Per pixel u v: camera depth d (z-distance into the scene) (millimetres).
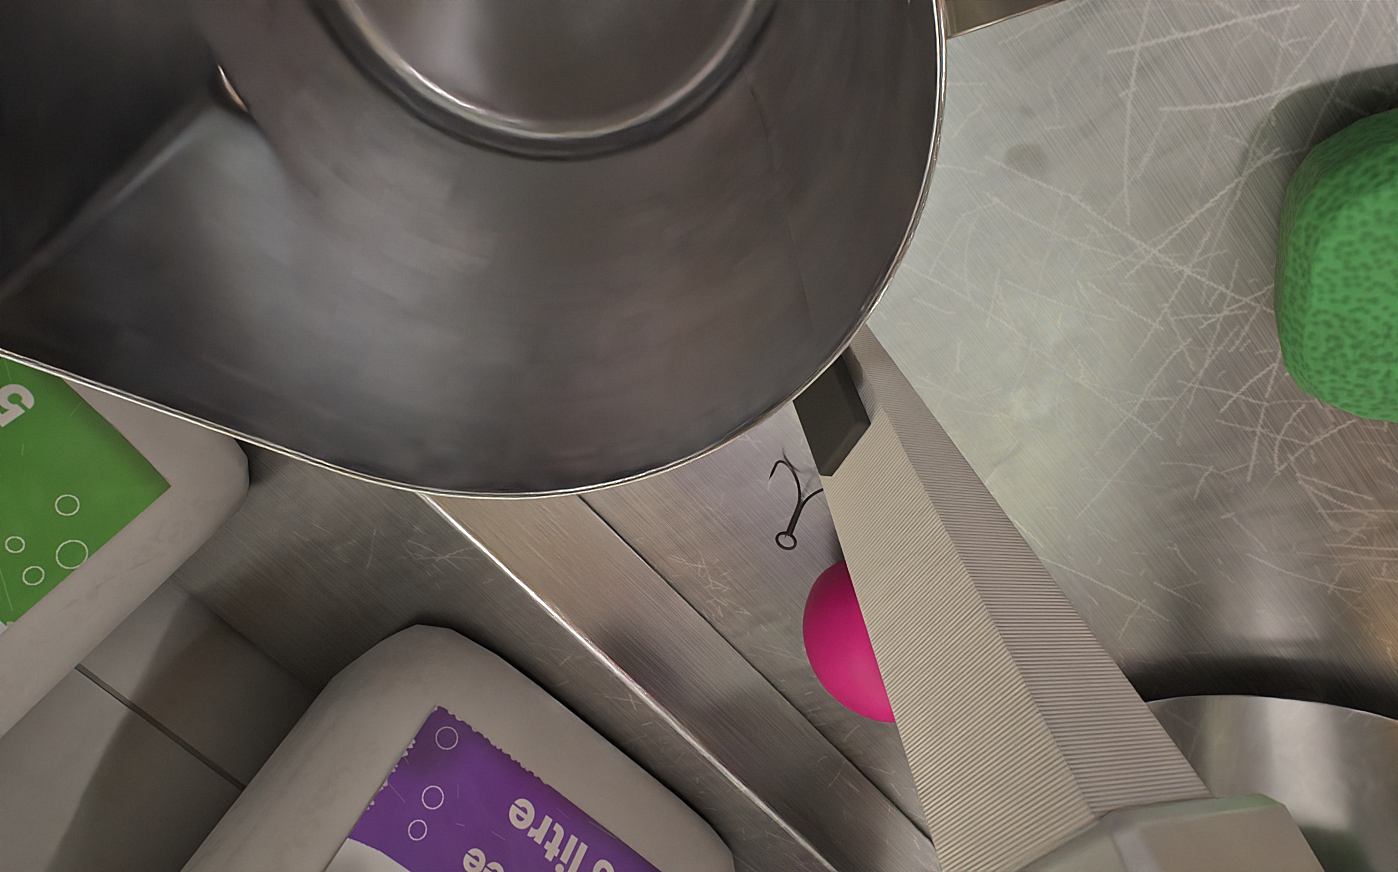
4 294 89
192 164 116
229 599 430
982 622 85
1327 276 192
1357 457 254
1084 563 310
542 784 353
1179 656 321
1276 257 217
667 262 141
